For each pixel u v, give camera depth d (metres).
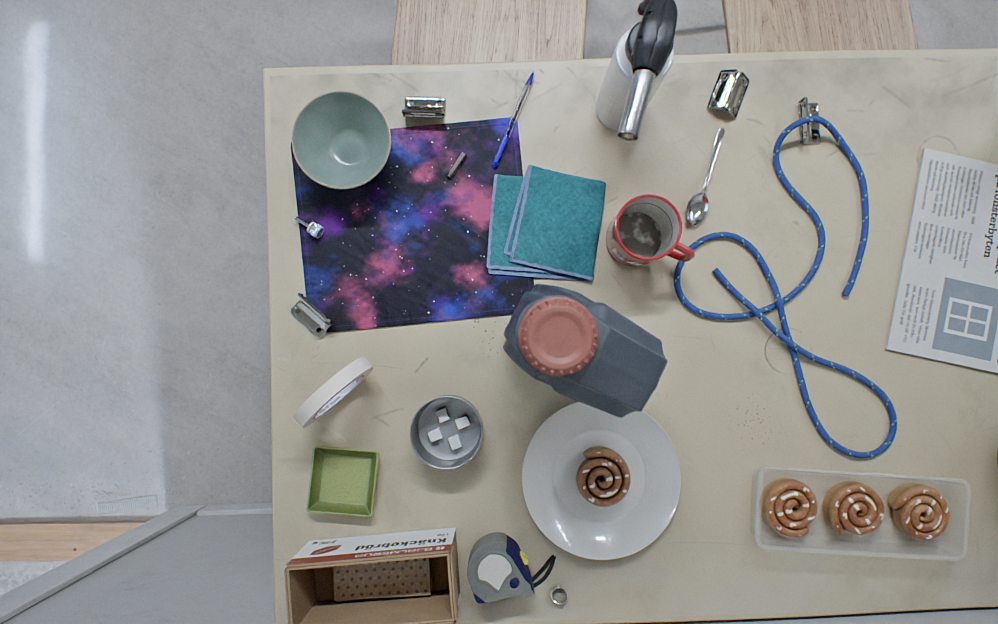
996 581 0.900
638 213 0.911
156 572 1.182
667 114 0.923
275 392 0.910
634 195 0.919
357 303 0.911
